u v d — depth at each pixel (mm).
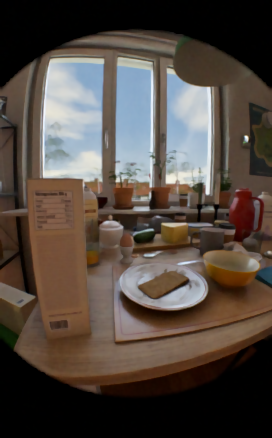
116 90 1186
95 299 325
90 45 1042
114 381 173
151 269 431
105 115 1152
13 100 943
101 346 214
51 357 186
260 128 1368
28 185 187
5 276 1084
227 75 622
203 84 677
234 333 229
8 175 1009
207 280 394
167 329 244
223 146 1375
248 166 1387
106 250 613
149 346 216
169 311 287
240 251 451
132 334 235
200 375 712
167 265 444
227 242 582
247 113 1320
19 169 1020
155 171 1307
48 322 214
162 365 186
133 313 282
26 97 977
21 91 945
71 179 205
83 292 225
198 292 319
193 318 267
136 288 347
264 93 1340
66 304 220
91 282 390
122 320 264
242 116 1312
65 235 208
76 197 207
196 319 264
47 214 198
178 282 360
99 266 479
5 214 845
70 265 215
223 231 530
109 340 226
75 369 173
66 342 216
